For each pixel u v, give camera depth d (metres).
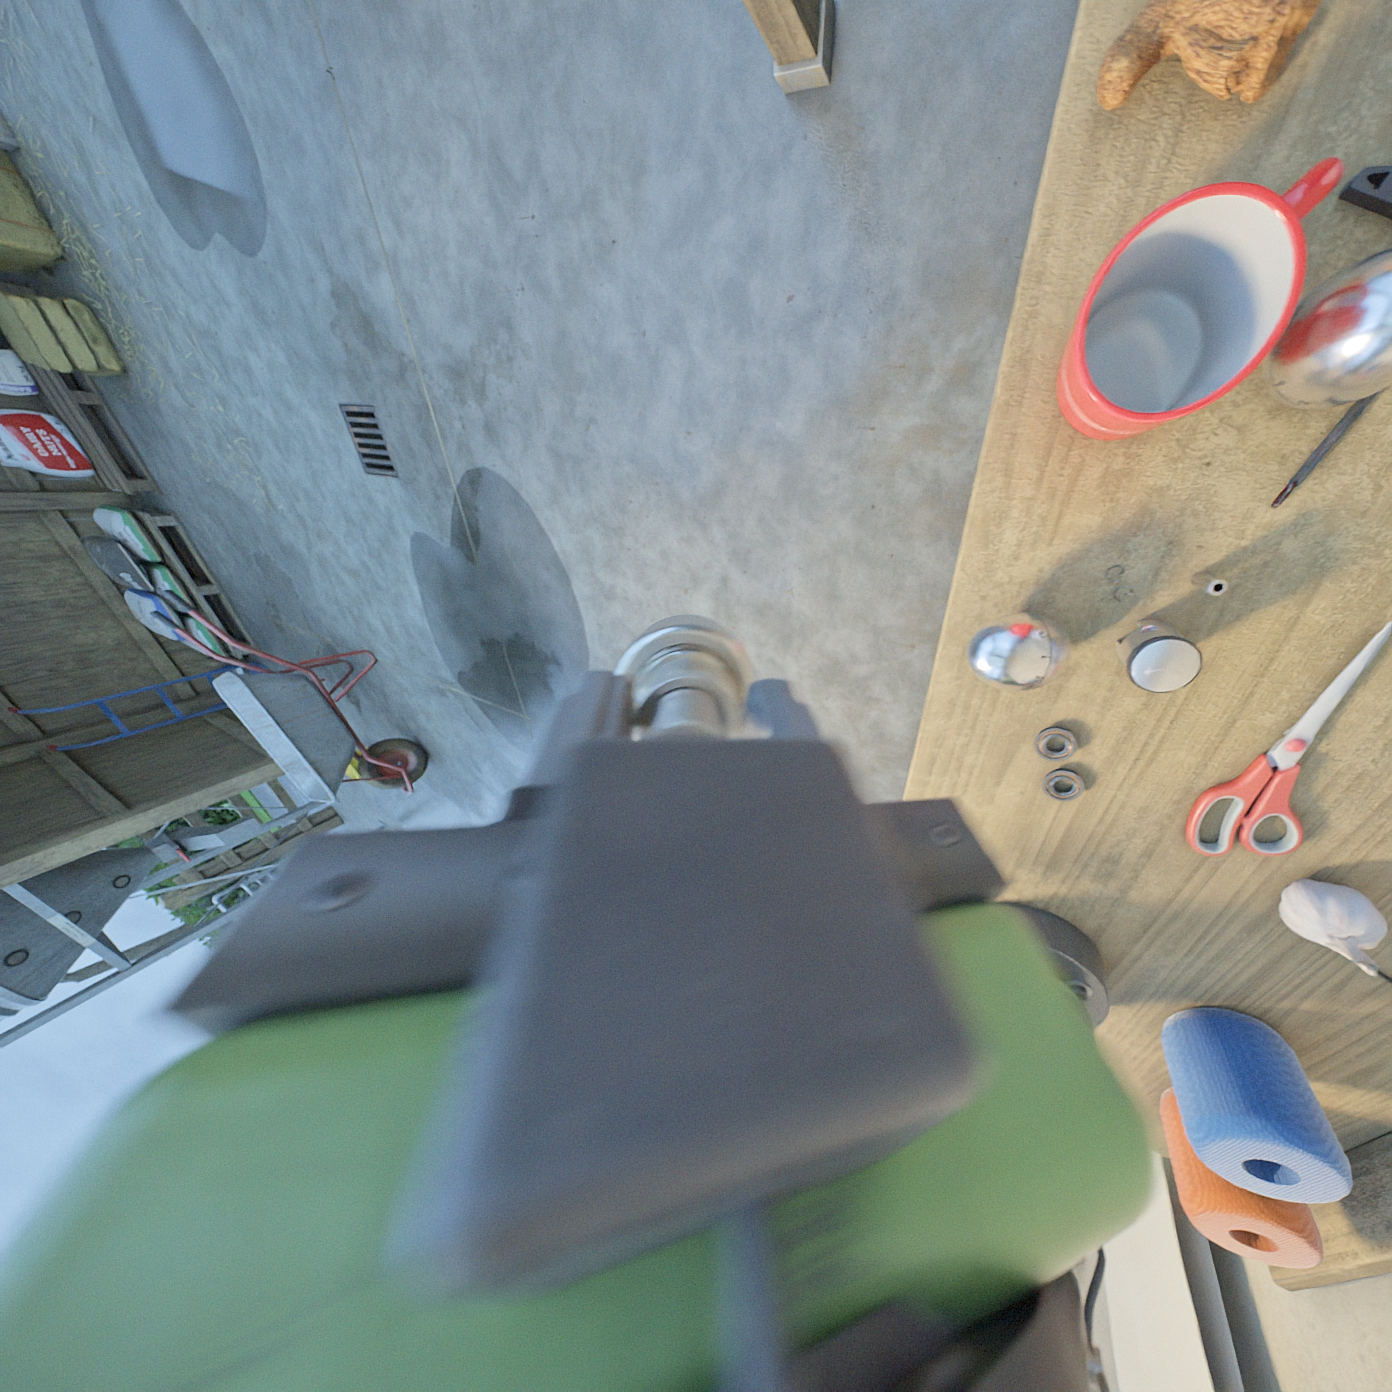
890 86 0.799
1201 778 0.334
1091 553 0.297
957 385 0.974
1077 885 0.424
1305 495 0.243
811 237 0.951
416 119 1.156
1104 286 0.196
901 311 0.951
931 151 0.819
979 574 0.332
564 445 1.455
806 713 0.104
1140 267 0.202
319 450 2.007
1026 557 0.314
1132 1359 0.581
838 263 0.954
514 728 2.443
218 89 1.350
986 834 0.438
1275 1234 0.381
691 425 1.255
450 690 2.547
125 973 3.058
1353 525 0.240
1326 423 0.227
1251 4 0.166
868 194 0.882
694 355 1.163
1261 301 0.175
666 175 0.999
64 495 3.013
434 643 2.377
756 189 0.948
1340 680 0.268
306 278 1.565
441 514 1.864
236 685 2.506
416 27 1.053
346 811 4.884
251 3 1.183
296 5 1.139
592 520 1.553
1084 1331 0.243
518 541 1.750
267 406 2.015
